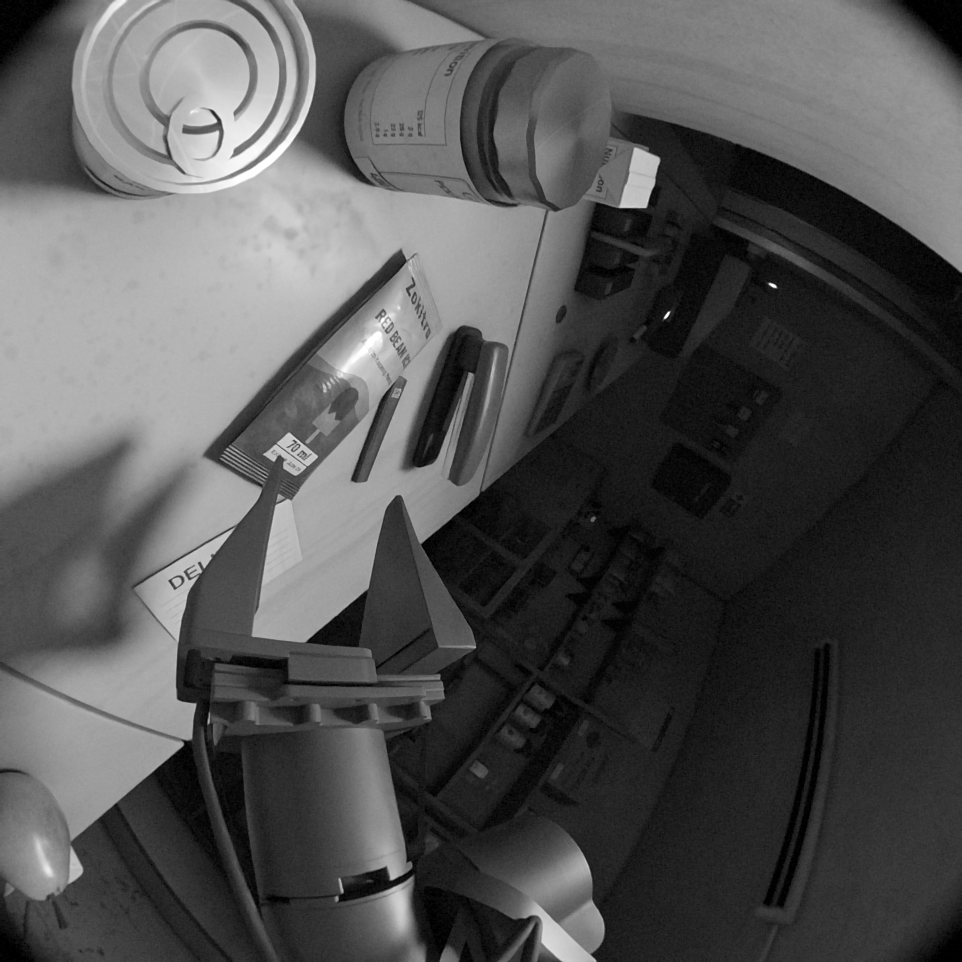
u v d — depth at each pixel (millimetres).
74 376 95
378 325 205
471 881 87
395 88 95
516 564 2166
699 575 2816
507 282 319
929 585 790
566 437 2995
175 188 54
